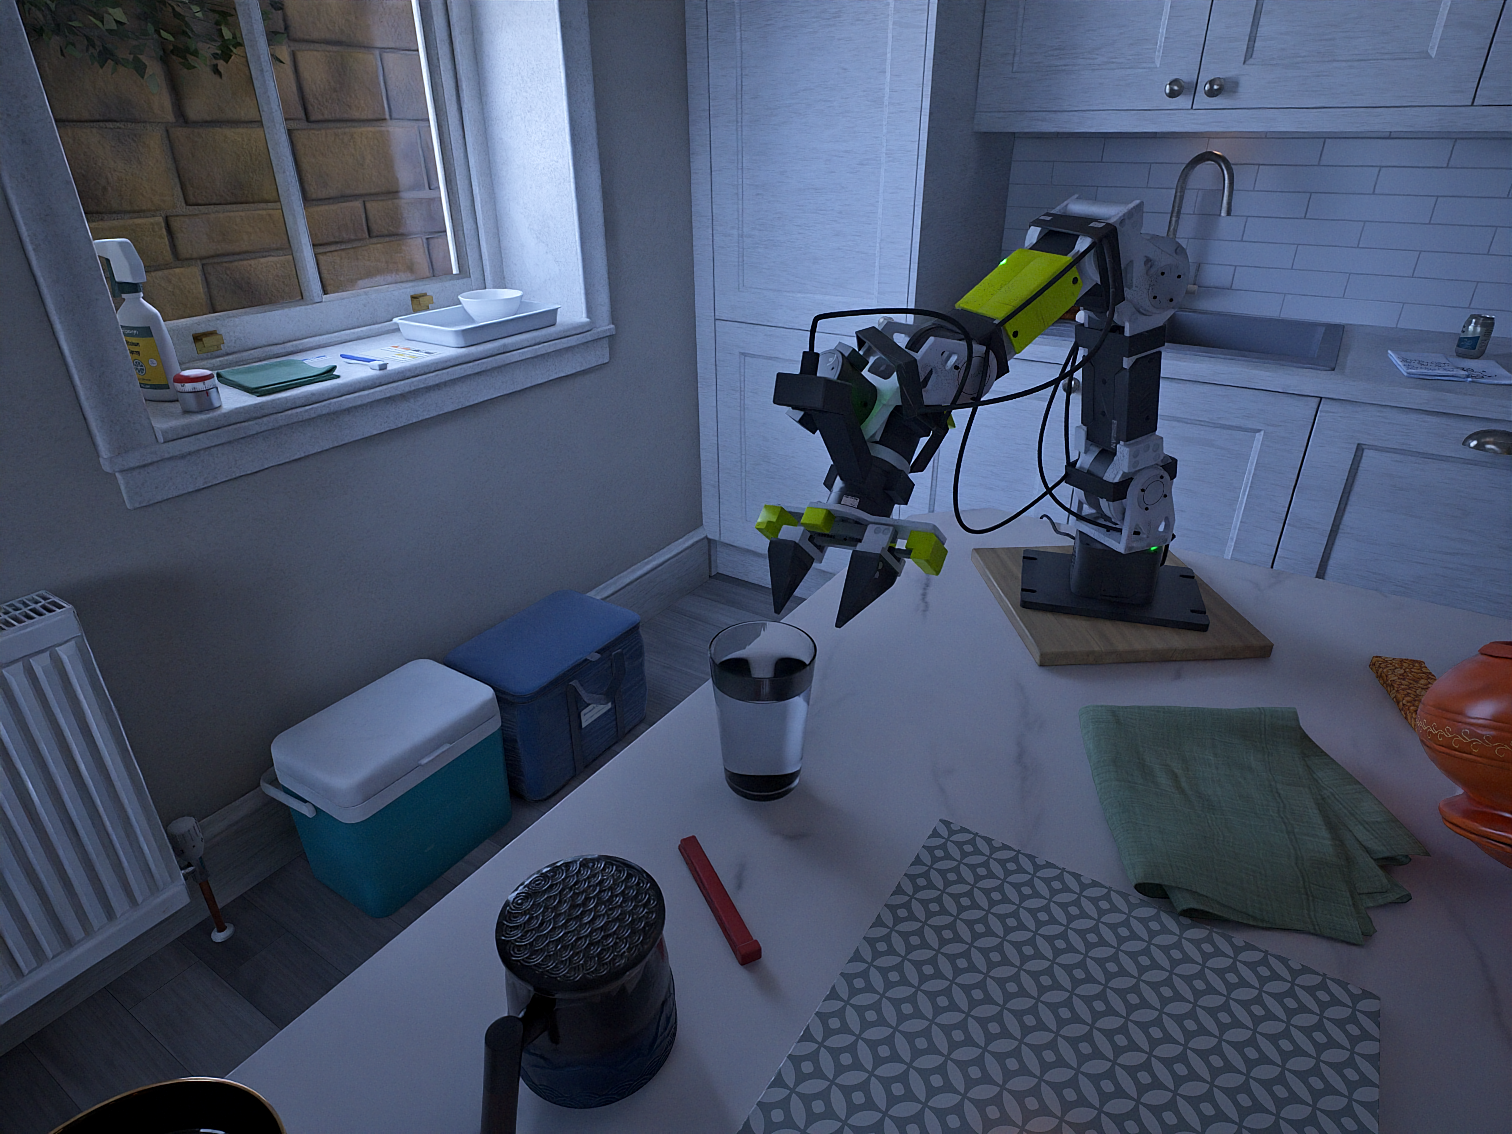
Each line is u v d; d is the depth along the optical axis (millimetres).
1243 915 569
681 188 2398
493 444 2057
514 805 1986
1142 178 2374
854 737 746
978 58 2171
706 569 2939
